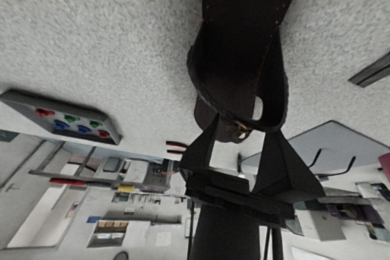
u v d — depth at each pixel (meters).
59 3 0.089
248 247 0.076
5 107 0.205
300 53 0.108
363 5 0.081
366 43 0.099
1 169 1.909
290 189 0.076
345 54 0.107
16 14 0.096
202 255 0.077
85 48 0.115
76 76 0.143
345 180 0.520
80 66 0.132
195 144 0.102
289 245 1.657
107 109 0.193
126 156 3.070
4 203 1.957
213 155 0.348
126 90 0.157
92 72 0.137
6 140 1.631
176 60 0.120
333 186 0.658
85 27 0.101
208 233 0.084
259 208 0.073
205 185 0.086
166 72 0.132
